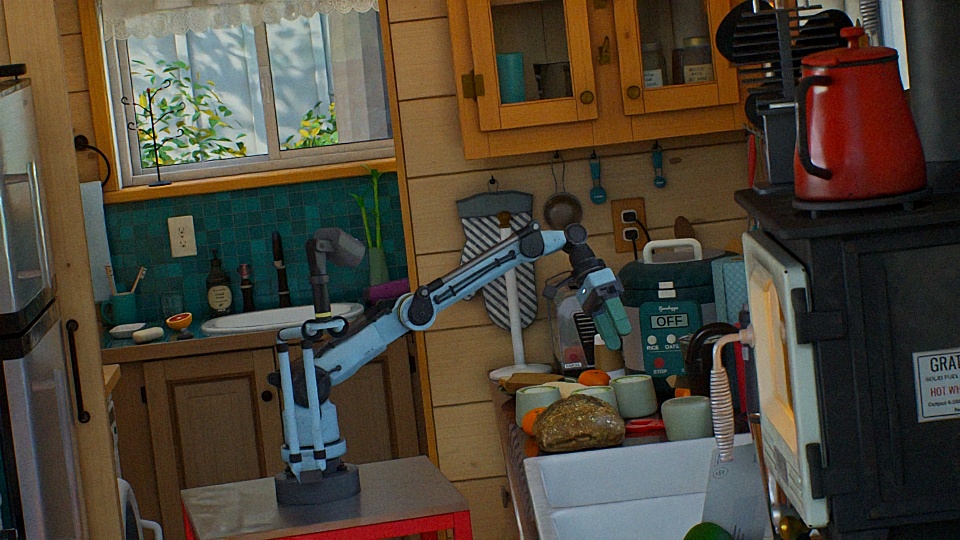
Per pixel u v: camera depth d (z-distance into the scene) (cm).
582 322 580.6
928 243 264.4
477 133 574.8
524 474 493.4
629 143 606.0
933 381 266.4
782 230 263.4
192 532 520.4
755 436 396.3
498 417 552.7
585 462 501.5
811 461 266.5
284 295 806.7
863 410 266.2
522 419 528.0
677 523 457.3
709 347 525.5
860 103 264.8
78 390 599.2
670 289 545.3
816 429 267.9
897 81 267.1
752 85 575.4
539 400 534.1
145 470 775.2
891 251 265.0
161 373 770.1
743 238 297.2
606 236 608.3
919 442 267.3
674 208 608.0
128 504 665.1
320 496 514.8
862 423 266.3
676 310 545.4
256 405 772.1
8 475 535.4
